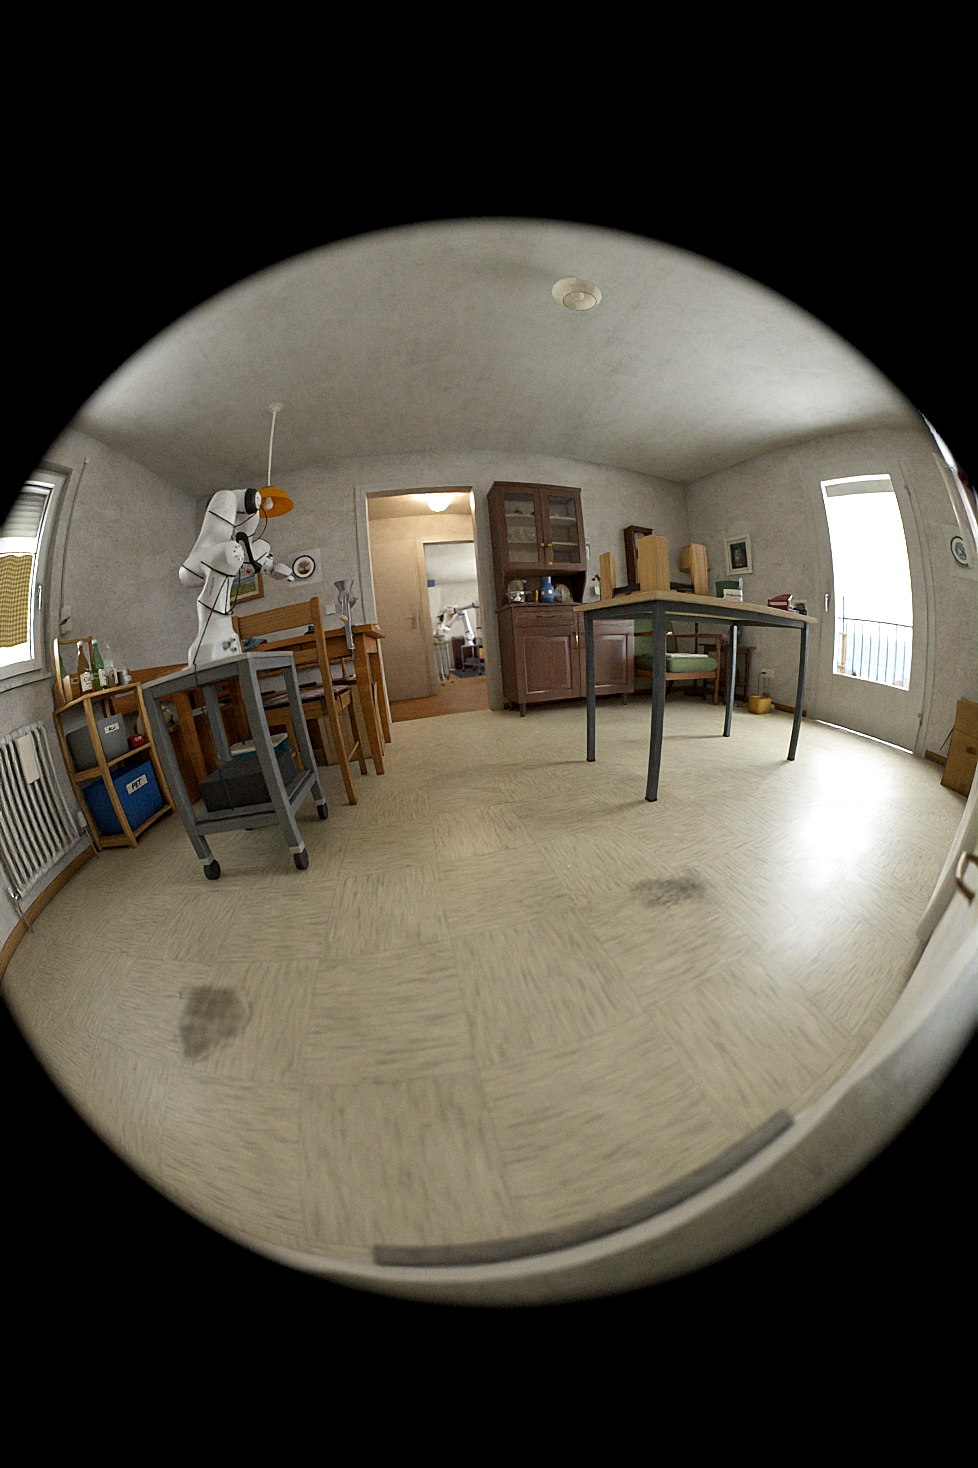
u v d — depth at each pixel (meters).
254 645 1.270
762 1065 0.298
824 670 1.880
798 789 1.104
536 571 2.507
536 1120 0.313
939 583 0.695
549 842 1.009
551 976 0.568
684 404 1.318
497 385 1.341
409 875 0.903
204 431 0.955
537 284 0.451
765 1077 0.276
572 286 0.395
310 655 1.139
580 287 0.393
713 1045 0.367
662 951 0.580
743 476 1.948
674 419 1.537
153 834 1.138
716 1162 0.127
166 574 1.550
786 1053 0.297
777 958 0.481
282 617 1.063
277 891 0.830
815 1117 0.089
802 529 1.660
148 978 0.449
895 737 1.352
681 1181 0.121
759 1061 0.307
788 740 1.672
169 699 1.683
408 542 3.535
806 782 1.147
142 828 1.084
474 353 1.013
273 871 0.922
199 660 0.712
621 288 0.393
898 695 1.280
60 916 0.484
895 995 0.257
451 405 1.530
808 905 0.576
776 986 0.425
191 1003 0.433
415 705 3.712
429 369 1.118
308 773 1.169
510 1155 0.262
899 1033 0.078
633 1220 0.092
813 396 0.631
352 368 0.962
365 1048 0.428
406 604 3.797
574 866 0.887
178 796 0.748
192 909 0.715
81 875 0.742
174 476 1.216
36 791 0.524
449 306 0.605
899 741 1.322
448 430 1.851
